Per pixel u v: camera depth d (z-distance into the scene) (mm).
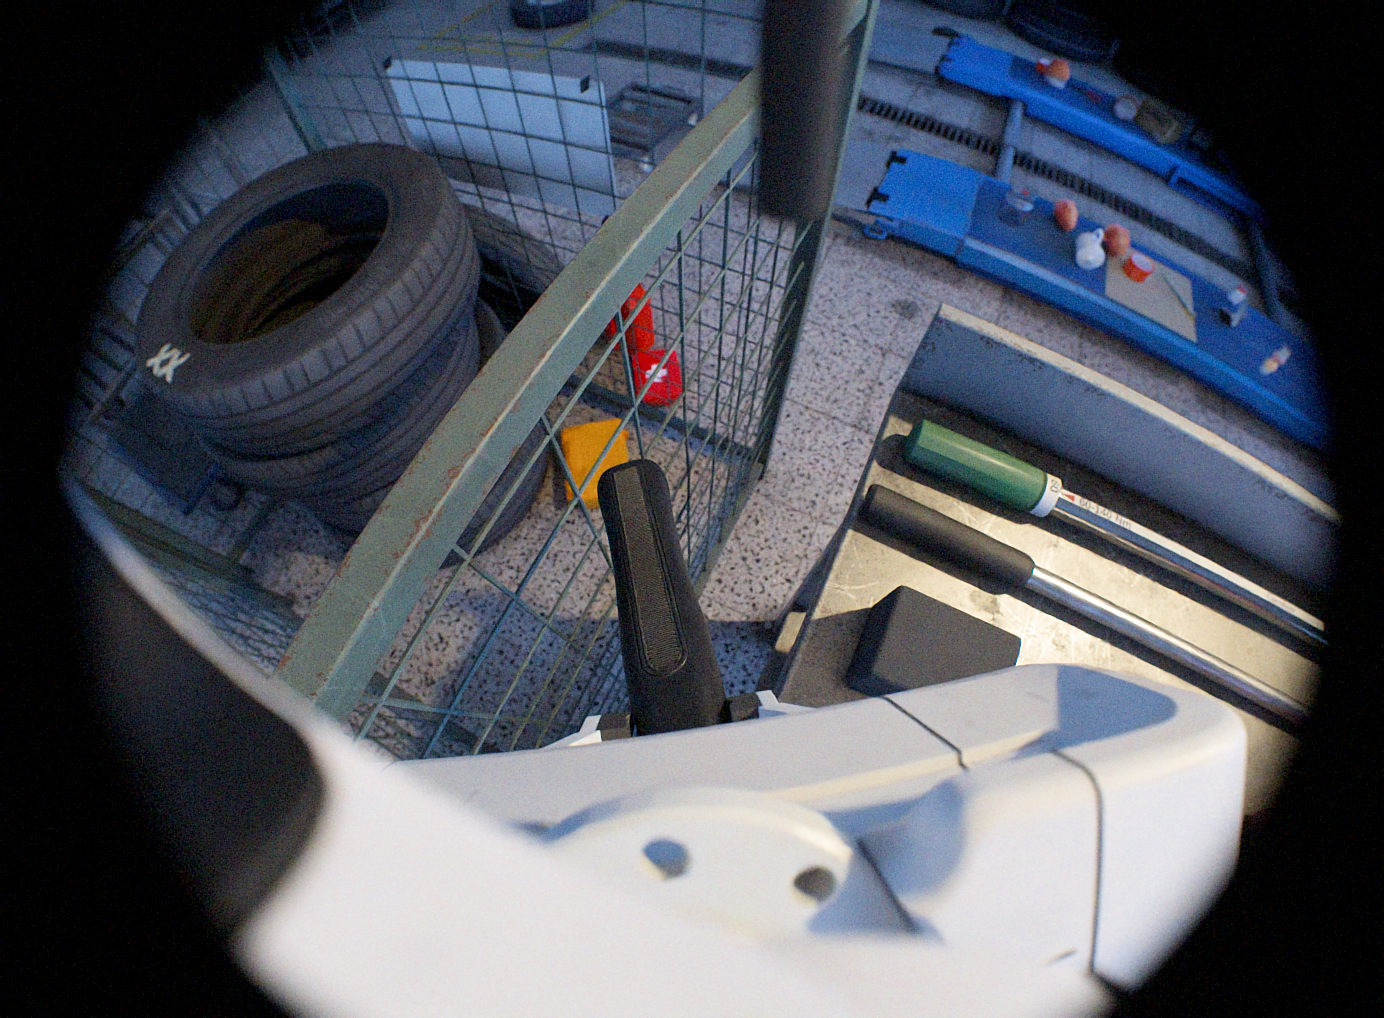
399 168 762
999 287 1656
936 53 2212
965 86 2249
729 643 1205
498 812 90
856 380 1490
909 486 402
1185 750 57
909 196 1662
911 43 2280
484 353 1051
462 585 1252
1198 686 338
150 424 1224
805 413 1444
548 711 1143
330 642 171
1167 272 1554
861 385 1483
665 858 75
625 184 1837
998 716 99
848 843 64
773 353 818
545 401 232
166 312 661
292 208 887
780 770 95
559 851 60
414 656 1183
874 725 107
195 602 1218
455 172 903
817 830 62
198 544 1072
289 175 783
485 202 1810
